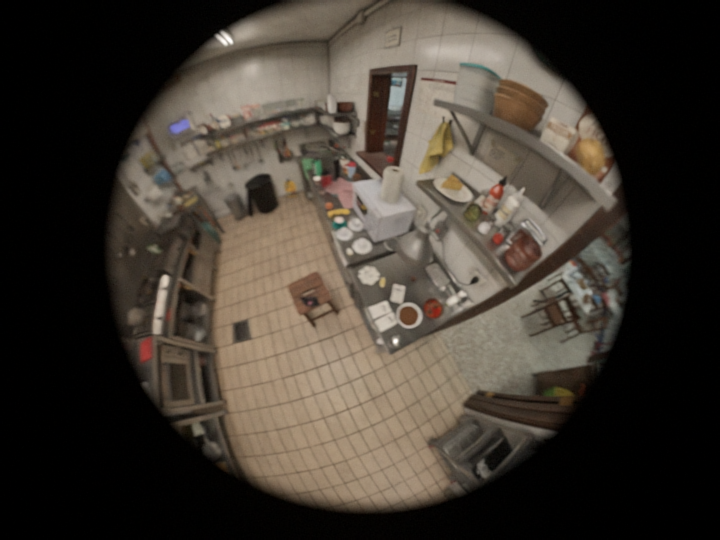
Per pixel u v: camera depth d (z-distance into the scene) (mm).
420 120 769
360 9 486
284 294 1759
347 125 1466
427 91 618
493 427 623
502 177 506
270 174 2474
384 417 1065
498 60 259
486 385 1194
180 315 1032
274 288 1789
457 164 691
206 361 1030
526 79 228
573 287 1154
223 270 1844
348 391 1211
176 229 1142
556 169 298
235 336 1370
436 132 654
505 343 1472
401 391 1227
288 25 606
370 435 948
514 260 386
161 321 694
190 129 1146
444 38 348
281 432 866
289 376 1234
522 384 1117
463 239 827
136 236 798
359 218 1372
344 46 984
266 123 1746
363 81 1045
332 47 1178
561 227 340
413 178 1049
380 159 1430
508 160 452
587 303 953
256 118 1528
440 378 1295
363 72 980
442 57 427
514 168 443
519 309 1746
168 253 1011
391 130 2355
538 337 1459
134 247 759
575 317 887
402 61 620
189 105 955
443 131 609
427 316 872
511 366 1284
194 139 1327
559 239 356
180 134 1082
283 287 1811
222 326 1403
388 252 1208
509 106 232
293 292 1289
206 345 1099
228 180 2121
